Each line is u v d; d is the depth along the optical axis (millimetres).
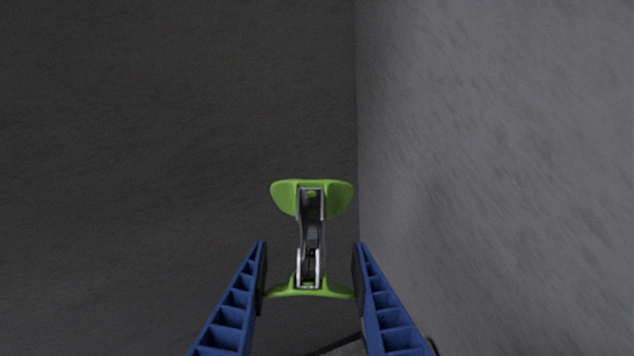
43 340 520
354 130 391
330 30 287
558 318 171
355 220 556
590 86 115
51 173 304
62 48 233
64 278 423
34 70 237
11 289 406
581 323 157
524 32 132
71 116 271
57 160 296
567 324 166
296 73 308
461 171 210
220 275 547
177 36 251
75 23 224
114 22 231
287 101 329
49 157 291
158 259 458
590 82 114
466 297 267
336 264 667
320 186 180
